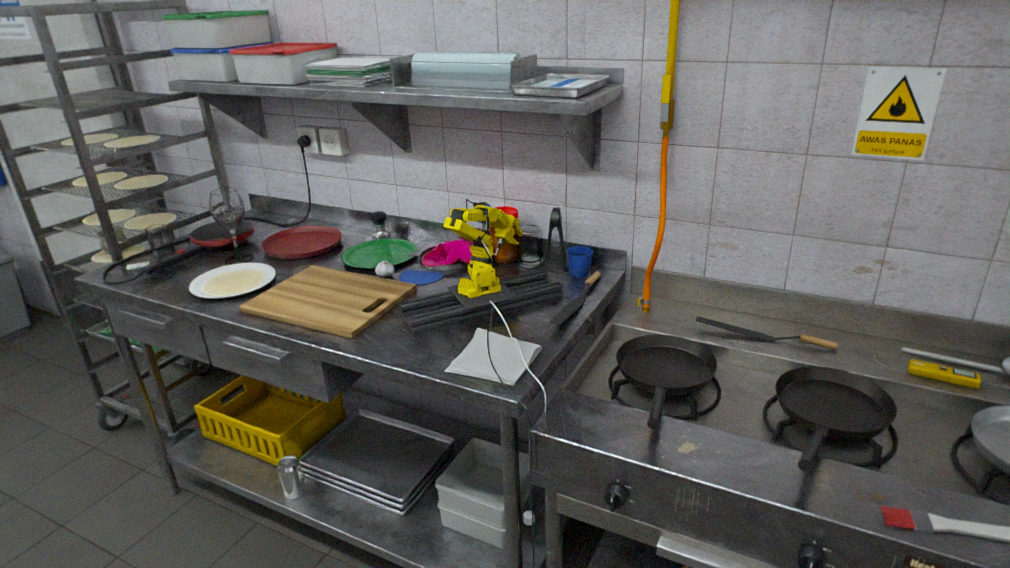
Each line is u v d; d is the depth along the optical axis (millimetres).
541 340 1459
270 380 1647
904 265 1470
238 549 2031
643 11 1511
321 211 2247
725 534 1141
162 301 1717
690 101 1544
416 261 1899
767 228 1580
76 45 2425
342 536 1855
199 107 2359
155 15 2273
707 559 1164
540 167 1804
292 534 2079
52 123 2710
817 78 1400
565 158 1757
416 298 1608
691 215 1656
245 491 2020
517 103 1473
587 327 1563
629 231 1756
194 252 1976
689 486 1135
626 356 1488
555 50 1648
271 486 2028
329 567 1955
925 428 1293
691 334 1575
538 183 1828
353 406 2396
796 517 1058
